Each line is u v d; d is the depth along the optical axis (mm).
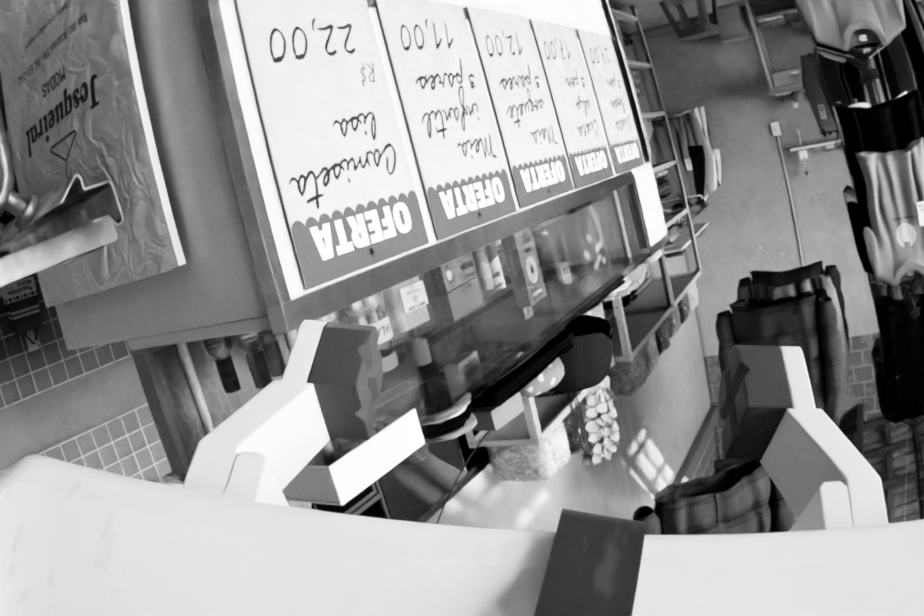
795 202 5637
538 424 2747
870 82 2400
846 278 5535
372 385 146
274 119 599
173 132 608
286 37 622
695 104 5891
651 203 1491
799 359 128
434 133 808
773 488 1744
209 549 97
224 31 561
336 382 131
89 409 1594
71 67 633
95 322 758
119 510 101
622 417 4463
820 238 5589
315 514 103
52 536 97
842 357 2706
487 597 91
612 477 4220
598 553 93
